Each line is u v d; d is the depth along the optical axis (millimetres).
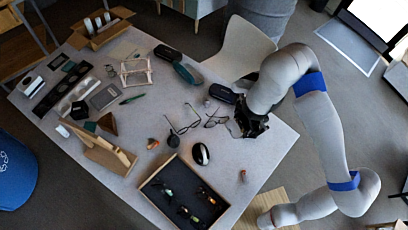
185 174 902
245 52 1218
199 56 1749
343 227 1957
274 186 1816
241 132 655
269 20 1411
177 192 889
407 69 1989
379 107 2272
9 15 559
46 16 1328
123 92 859
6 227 1220
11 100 691
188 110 933
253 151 995
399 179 2226
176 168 894
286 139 1044
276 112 1887
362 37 2402
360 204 433
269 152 1014
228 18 1503
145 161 870
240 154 978
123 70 828
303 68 319
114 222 1482
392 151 2241
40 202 1325
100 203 1463
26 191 1230
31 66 955
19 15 601
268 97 415
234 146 974
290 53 301
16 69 898
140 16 1623
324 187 593
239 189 963
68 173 1404
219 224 930
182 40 1719
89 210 1436
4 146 911
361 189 429
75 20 1429
